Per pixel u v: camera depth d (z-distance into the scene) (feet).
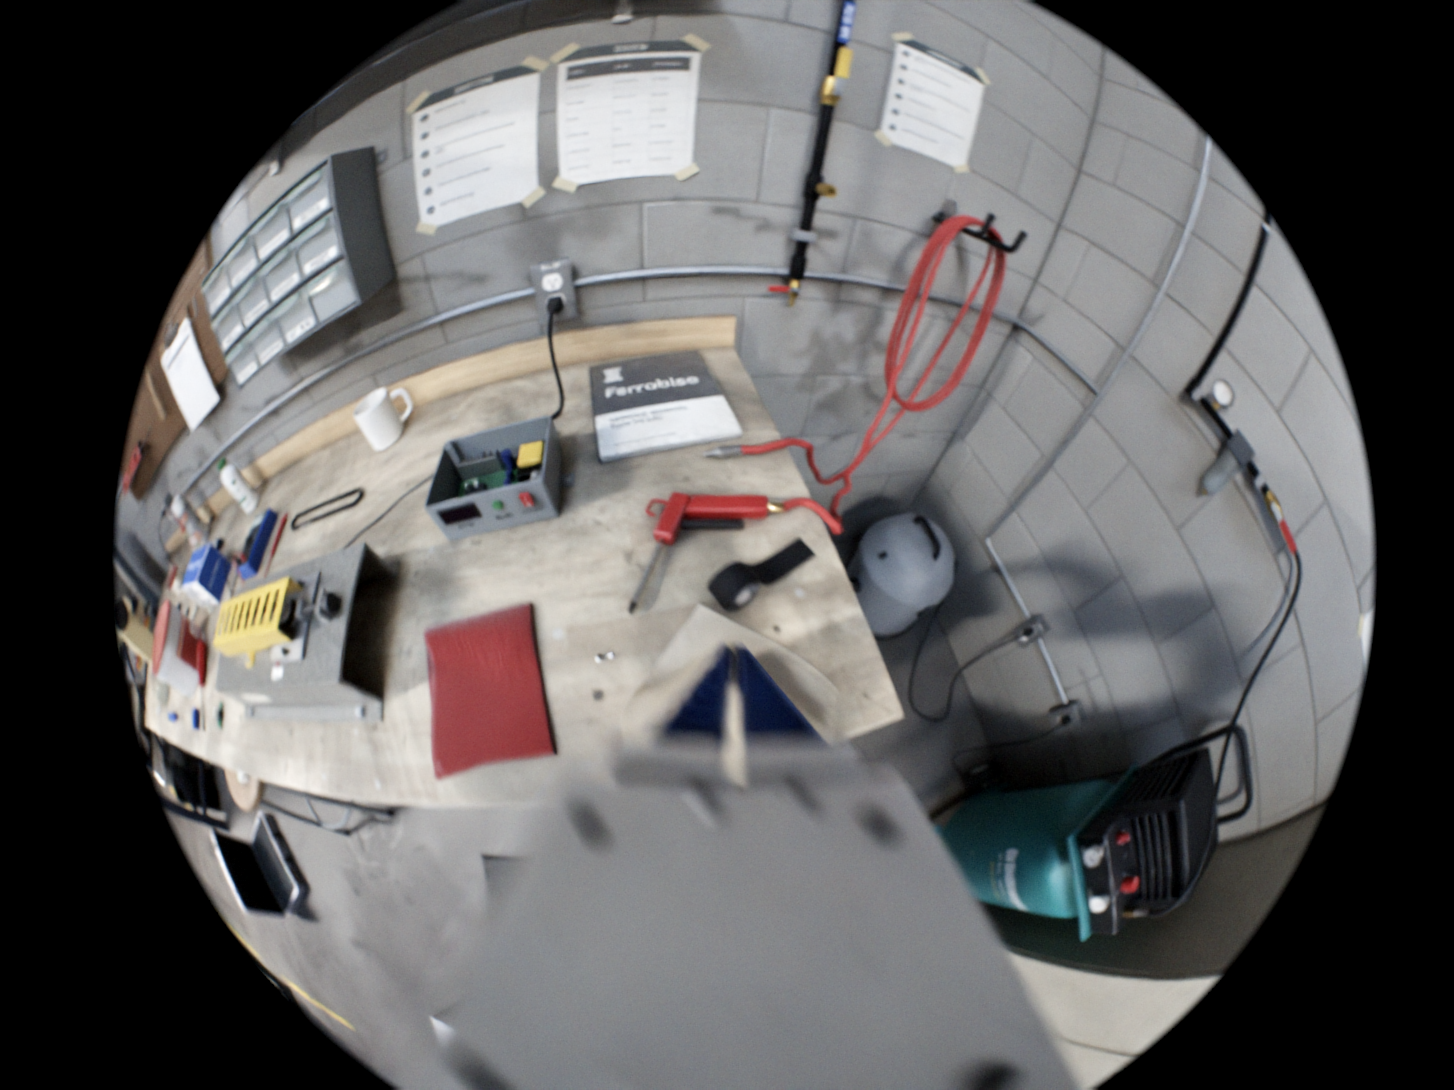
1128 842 1.101
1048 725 3.031
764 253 1.907
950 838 2.732
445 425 1.789
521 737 1.024
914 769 3.774
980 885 2.088
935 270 1.704
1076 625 2.704
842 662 1.309
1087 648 2.578
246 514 1.240
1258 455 0.747
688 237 1.714
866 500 4.647
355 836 2.242
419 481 1.550
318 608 0.794
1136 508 1.956
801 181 1.496
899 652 4.550
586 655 1.226
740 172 1.406
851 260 2.029
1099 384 2.008
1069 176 1.155
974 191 1.509
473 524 1.361
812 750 0.275
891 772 3.750
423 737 0.963
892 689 1.268
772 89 0.929
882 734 3.985
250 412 1.000
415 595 1.236
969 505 3.948
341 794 0.731
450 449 1.391
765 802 0.213
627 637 1.279
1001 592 3.662
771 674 1.259
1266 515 0.760
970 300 2.066
